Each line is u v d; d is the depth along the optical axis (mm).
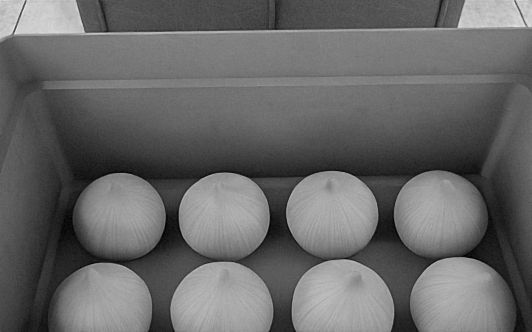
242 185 492
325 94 484
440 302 432
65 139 518
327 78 478
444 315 428
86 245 487
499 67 474
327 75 477
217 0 612
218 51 458
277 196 559
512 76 479
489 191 558
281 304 490
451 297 429
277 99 487
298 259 516
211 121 505
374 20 633
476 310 422
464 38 452
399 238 529
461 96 488
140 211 485
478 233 484
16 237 449
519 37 452
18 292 451
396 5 619
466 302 424
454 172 559
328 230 478
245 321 425
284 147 530
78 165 544
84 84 477
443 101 492
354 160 544
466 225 477
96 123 505
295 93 483
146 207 490
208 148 529
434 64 470
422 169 555
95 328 421
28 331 473
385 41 453
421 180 498
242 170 552
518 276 501
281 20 631
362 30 448
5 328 427
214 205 475
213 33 447
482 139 526
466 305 424
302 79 478
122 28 636
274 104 491
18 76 467
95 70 470
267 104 491
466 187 488
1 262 422
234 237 479
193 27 636
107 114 497
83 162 541
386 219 542
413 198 491
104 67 468
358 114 501
